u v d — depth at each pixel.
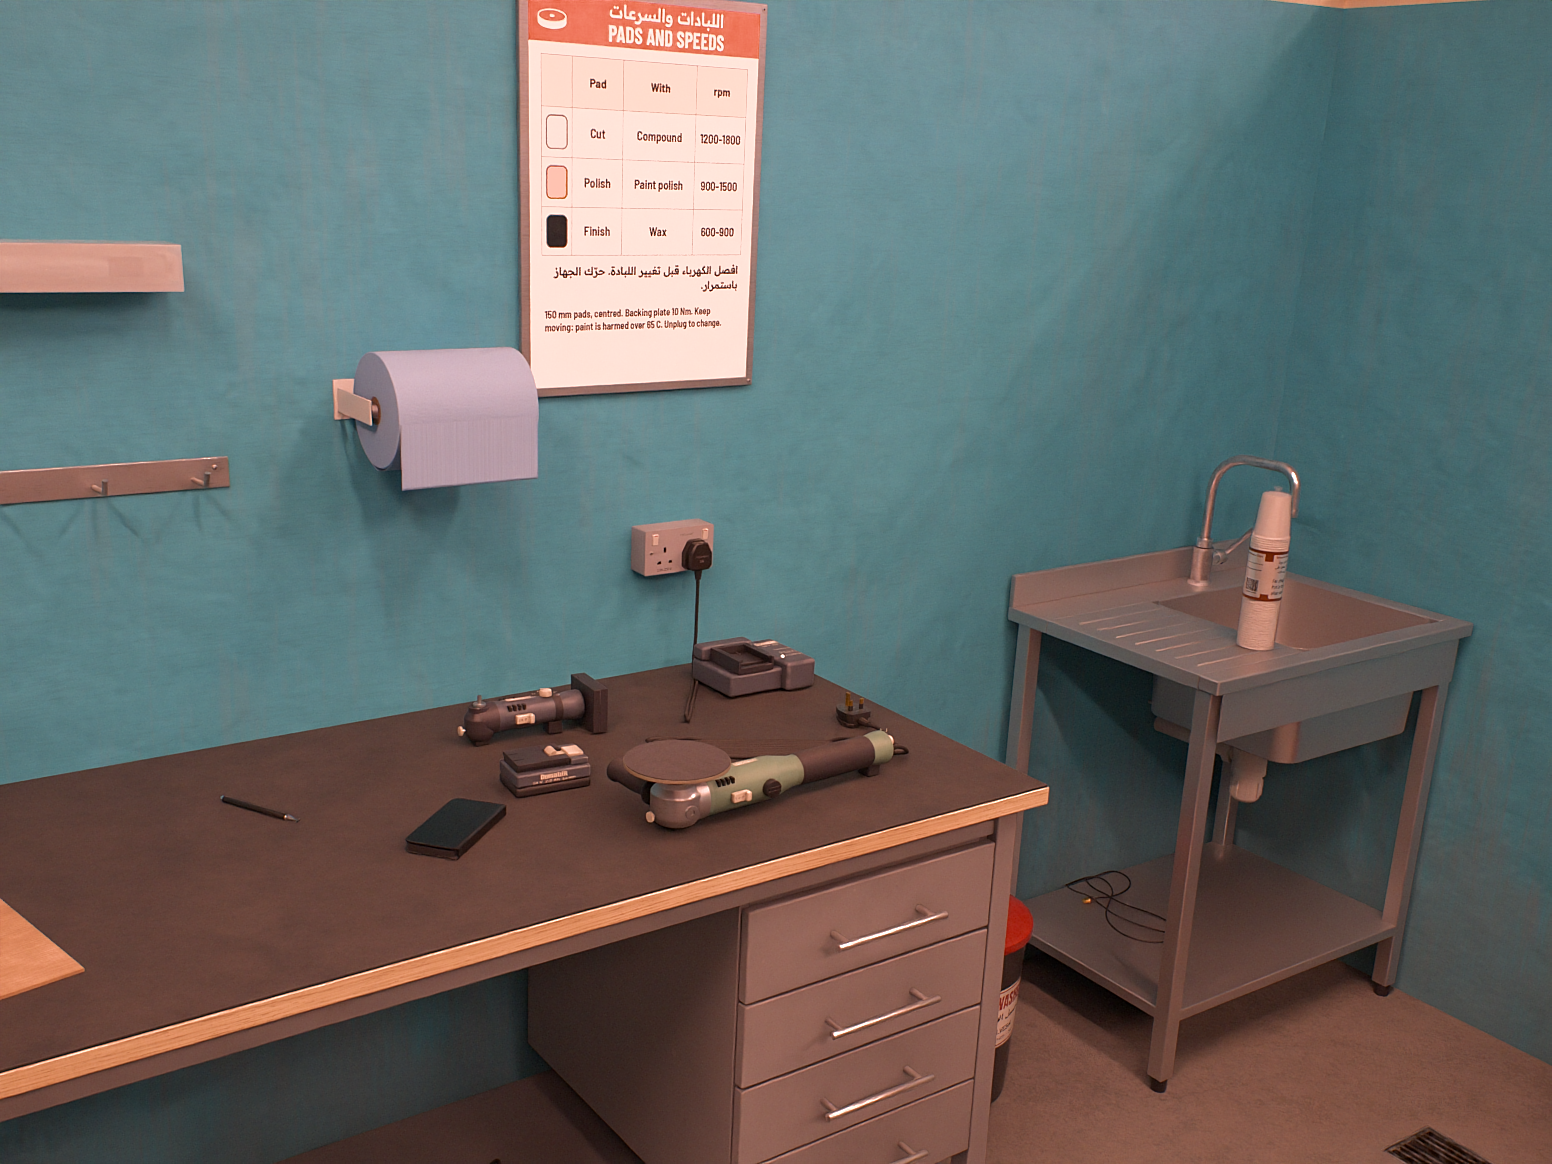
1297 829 3.817
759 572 2.930
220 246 2.221
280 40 2.195
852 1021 2.326
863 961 2.305
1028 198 3.063
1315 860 3.788
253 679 2.418
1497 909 3.430
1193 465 3.566
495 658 2.653
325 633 2.465
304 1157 2.637
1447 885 3.517
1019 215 3.062
